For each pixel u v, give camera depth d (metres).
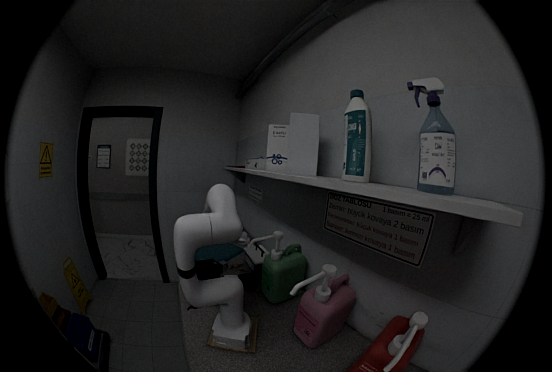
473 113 0.160
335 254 0.578
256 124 1.323
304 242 0.750
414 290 0.281
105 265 1.212
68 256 0.516
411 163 0.347
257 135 1.293
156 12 0.480
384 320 0.330
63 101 0.414
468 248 0.171
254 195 1.300
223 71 1.488
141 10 0.395
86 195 0.948
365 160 0.366
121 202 2.036
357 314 0.431
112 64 0.816
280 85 0.986
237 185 1.745
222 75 1.575
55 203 0.467
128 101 1.091
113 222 1.942
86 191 0.947
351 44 0.476
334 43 0.554
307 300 0.400
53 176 0.449
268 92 1.144
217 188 0.401
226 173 1.777
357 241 0.493
